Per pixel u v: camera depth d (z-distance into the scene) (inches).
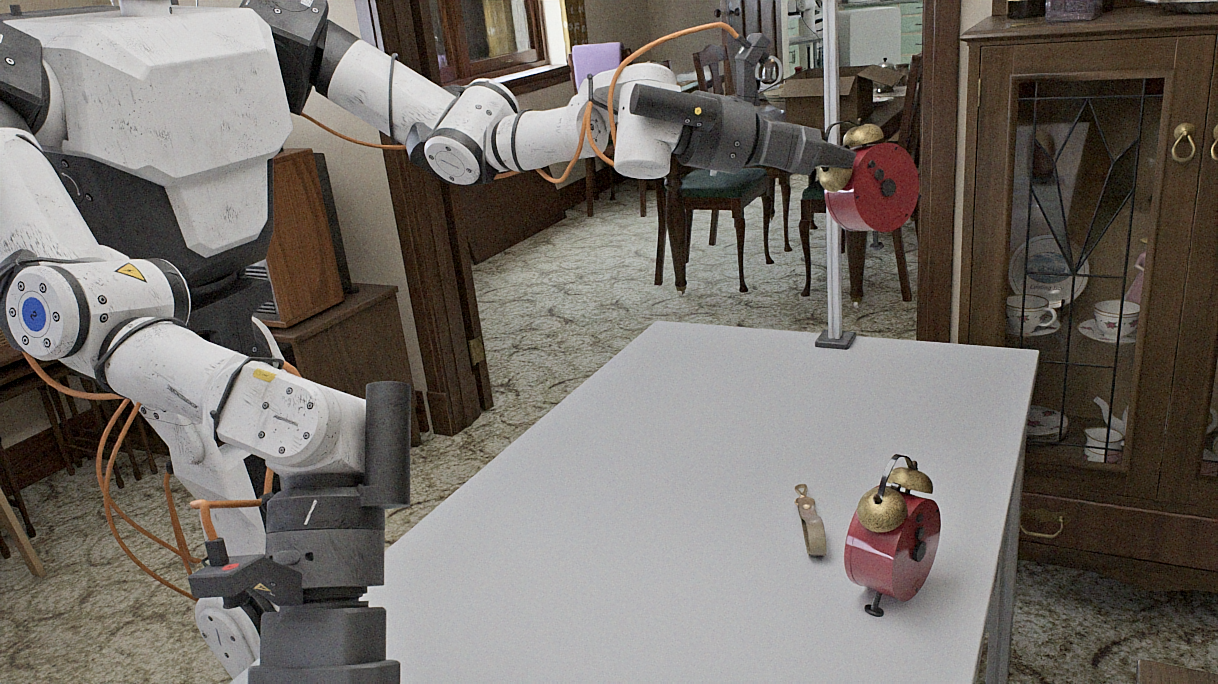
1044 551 77.86
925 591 39.77
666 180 160.77
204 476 45.35
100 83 35.87
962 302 73.26
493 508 49.72
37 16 39.50
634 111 40.47
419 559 45.89
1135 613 79.65
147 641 89.73
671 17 273.18
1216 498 70.00
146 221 39.25
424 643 39.87
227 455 46.05
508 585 43.17
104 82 35.91
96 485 121.84
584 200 249.94
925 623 37.89
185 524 110.07
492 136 46.97
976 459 49.45
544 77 226.79
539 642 39.20
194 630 90.66
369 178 115.67
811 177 197.48
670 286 175.16
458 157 46.17
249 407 27.44
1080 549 76.32
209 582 23.72
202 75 38.80
